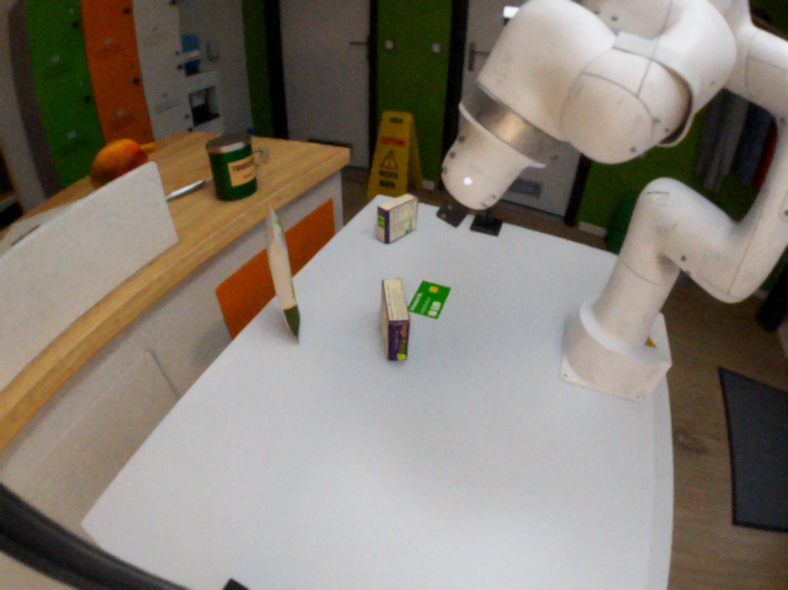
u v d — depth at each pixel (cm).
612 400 46.1
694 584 78.8
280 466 39.3
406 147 241.5
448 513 35.8
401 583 30.2
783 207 20.3
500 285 64.2
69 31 109.4
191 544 31.2
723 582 75.2
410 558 32.1
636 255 37.9
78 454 43.2
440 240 74.3
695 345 164.4
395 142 243.1
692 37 14.3
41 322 36.4
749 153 126.2
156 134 188.2
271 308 58.6
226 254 66.1
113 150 65.2
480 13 198.0
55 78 115.9
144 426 56.1
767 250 22.9
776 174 20.0
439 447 41.8
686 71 14.5
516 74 20.2
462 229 77.8
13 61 105.6
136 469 36.6
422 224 78.8
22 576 29.9
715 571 79.8
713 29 13.9
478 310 59.4
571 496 36.4
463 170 25.2
